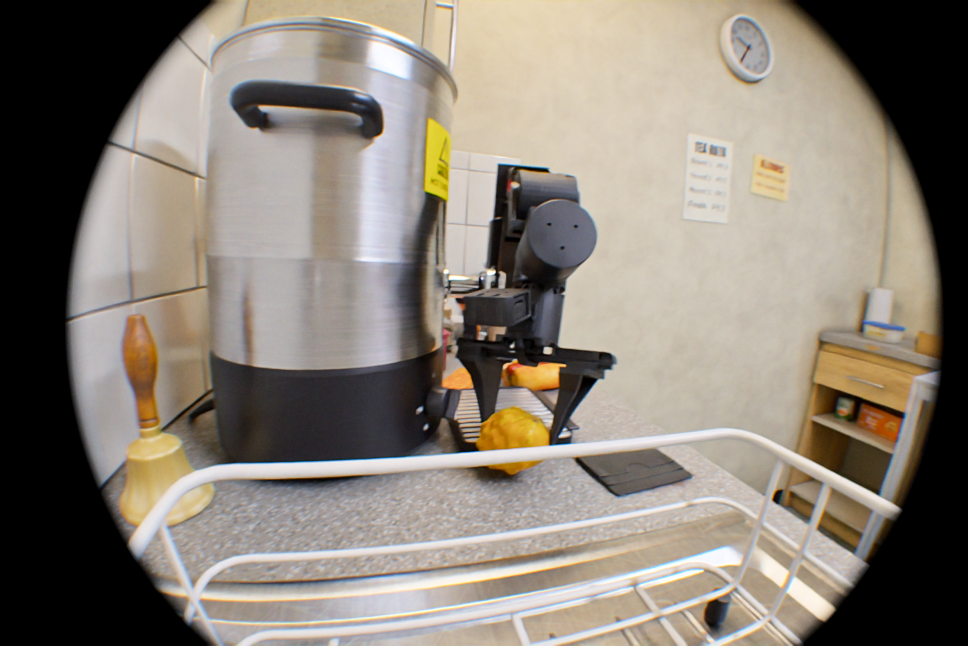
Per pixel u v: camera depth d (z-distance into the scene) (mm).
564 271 327
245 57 259
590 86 1110
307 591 212
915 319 1503
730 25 1158
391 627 178
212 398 476
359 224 298
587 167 1154
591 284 1230
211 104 289
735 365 1473
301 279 288
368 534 275
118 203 297
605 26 1086
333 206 286
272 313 290
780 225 1415
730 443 1549
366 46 273
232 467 149
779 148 1351
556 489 352
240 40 258
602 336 1277
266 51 255
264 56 256
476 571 243
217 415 335
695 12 1157
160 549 220
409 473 363
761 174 1343
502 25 1008
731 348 1450
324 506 301
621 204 1208
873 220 1596
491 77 1029
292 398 301
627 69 1131
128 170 306
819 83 1364
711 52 1200
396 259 323
